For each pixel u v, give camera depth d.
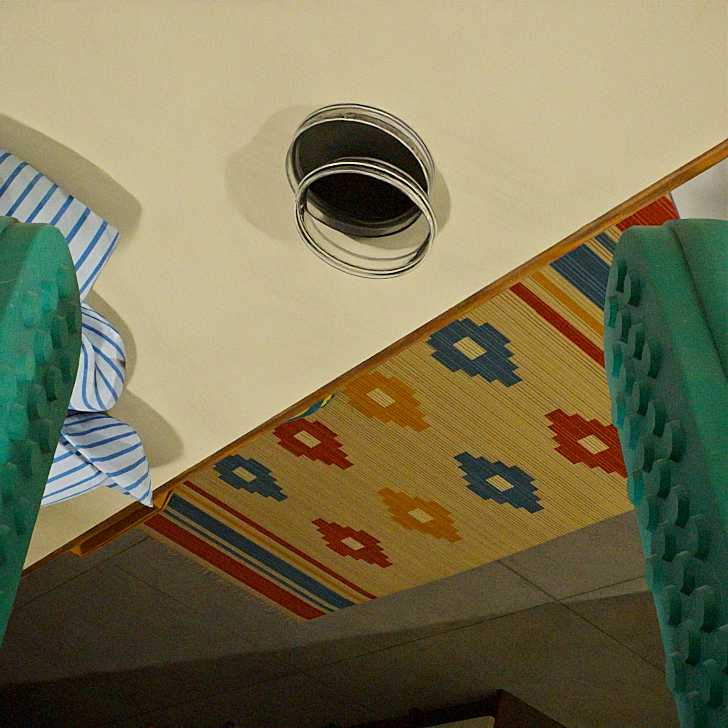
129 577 2.484
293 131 0.317
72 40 0.312
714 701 0.063
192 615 2.563
